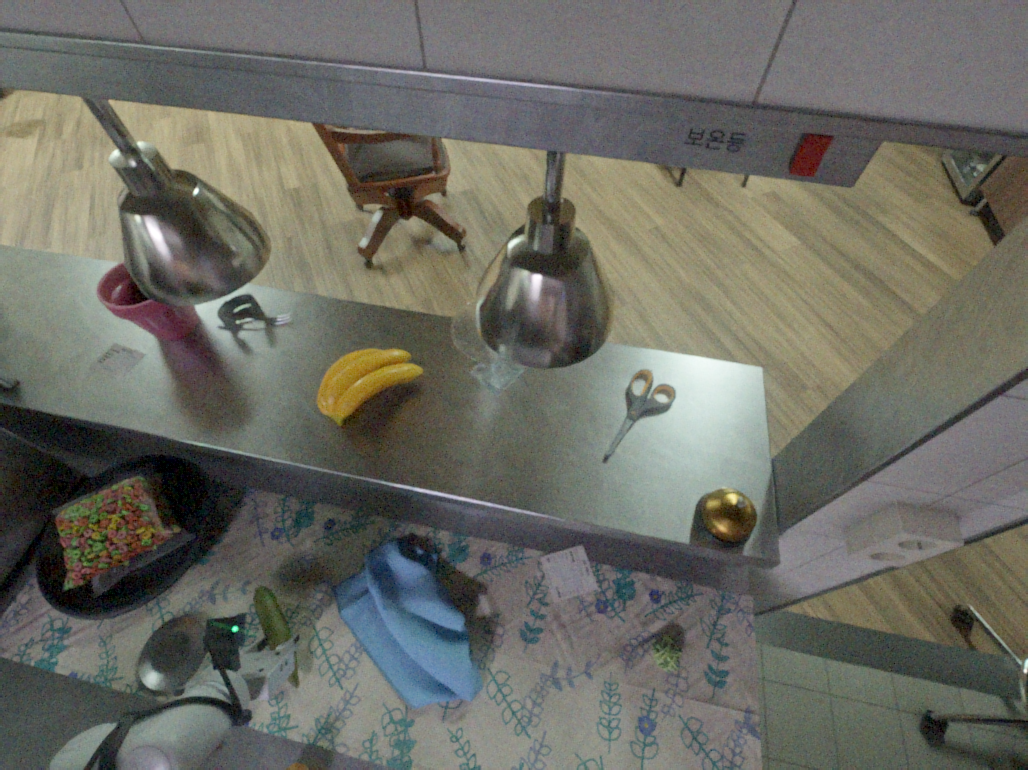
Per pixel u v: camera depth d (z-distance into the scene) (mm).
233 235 535
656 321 2313
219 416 870
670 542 750
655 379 918
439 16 274
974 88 250
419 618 811
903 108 264
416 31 283
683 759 715
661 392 902
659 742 727
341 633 808
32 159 3065
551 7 260
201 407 881
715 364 938
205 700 556
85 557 778
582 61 278
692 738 730
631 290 2427
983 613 1600
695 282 2460
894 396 544
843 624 1582
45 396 893
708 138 318
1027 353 391
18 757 714
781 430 1985
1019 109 253
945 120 264
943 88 253
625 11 254
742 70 265
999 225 2644
